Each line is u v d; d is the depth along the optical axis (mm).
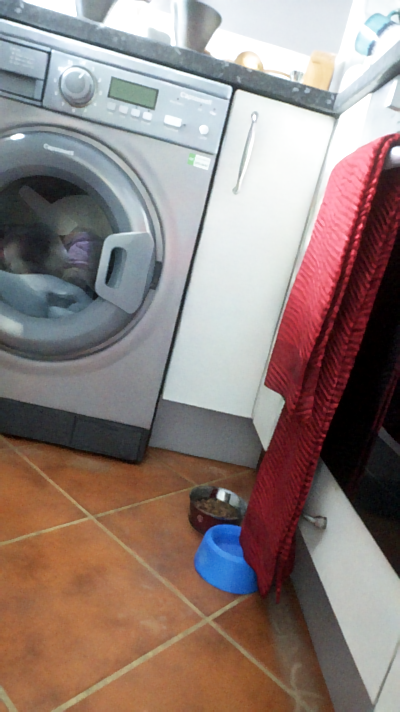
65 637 672
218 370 1236
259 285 1193
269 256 1179
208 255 1172
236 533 939
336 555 643
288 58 1608
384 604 512
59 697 588
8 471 1038
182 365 1228
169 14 1563
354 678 635
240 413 1263
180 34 1098
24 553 811
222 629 759
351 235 610
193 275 1181
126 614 739
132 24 1564
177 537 960
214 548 860
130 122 1016
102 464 1169
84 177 999
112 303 1047
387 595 510
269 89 1080
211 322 1208
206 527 982
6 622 672
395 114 786
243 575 843
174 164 1043
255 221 1160
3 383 1130
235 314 1206
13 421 1154
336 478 680
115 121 1014
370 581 548
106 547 878
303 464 693
